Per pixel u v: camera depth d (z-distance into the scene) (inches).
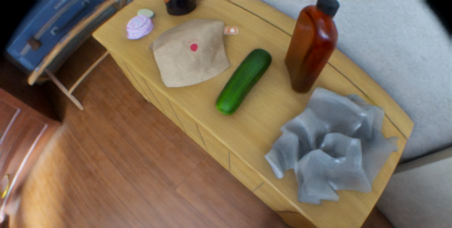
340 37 16.77
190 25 15.29
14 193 32.07
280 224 32.72
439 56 9.53
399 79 14.97
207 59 16.44
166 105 24.72
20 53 17.37
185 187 33.78
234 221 32.87
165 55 14.75
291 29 18.19
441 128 13.96
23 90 25.74
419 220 23.60
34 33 17.40
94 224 32.67
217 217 32.98
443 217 18.20
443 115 12.86
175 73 16.15
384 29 12.29
